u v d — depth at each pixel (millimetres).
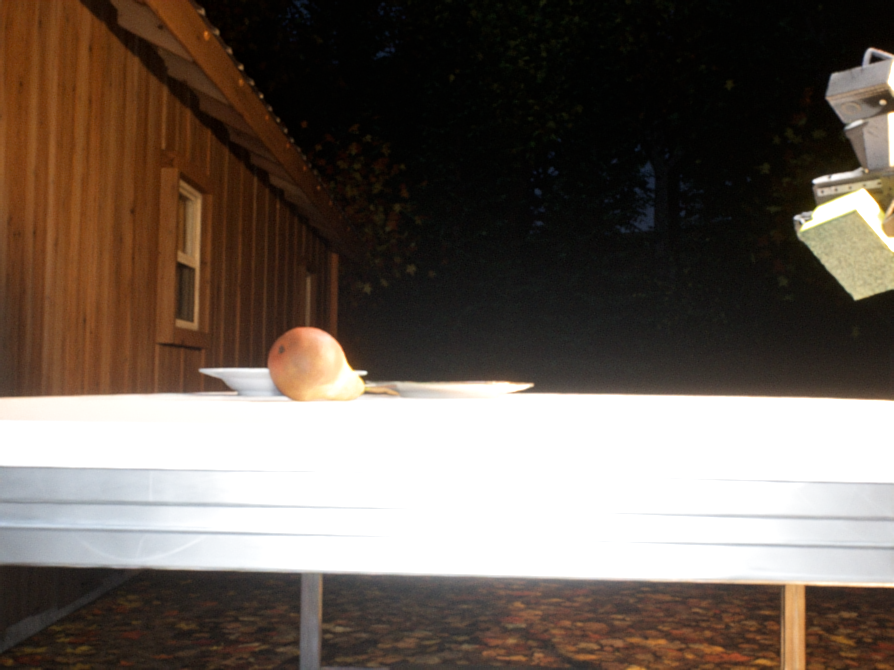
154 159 4521
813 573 385
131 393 4252
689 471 379
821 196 1019
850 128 1022
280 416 500
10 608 3137
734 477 379
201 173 5036
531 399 1296
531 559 391
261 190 6893
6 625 3111
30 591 3281
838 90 989
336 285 10427
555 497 391
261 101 5174
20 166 3164
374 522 404
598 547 390
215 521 407
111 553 399
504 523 401
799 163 10261
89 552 399
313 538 395
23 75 3176
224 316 5816
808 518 388
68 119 3539
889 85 951
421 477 394
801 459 378
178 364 4946
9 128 3084
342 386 921
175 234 4603
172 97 4783
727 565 387
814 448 378
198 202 5218
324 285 10050
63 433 392
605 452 381
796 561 386
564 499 391
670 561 388
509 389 1253
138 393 4343
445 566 392
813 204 10544
